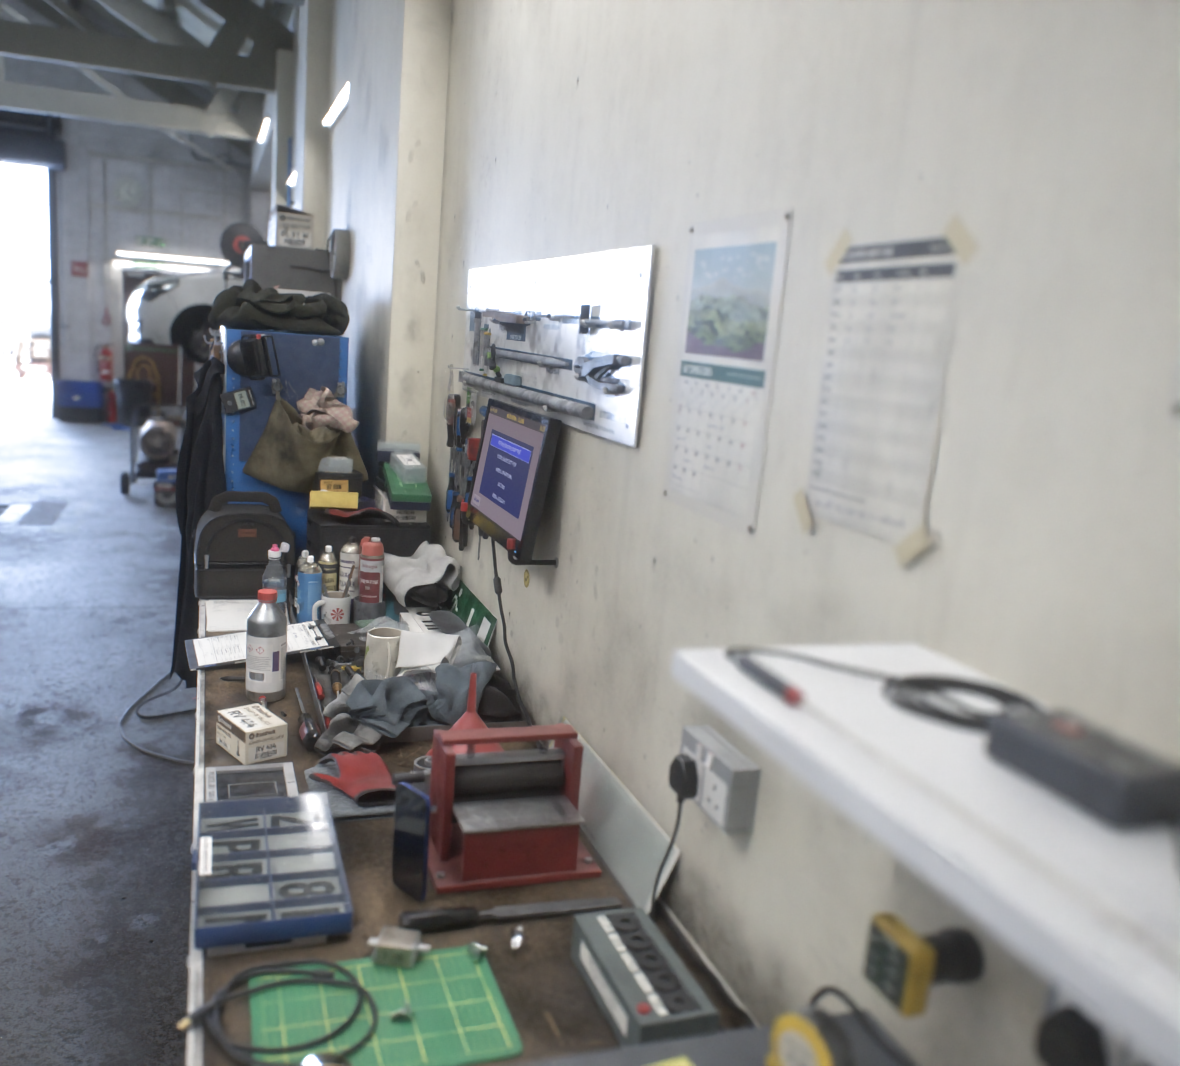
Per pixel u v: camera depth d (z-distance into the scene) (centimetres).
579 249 192.7
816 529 117.2
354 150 390.0
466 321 271.1
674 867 151.8
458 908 144.3
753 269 130.9
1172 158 74.3
